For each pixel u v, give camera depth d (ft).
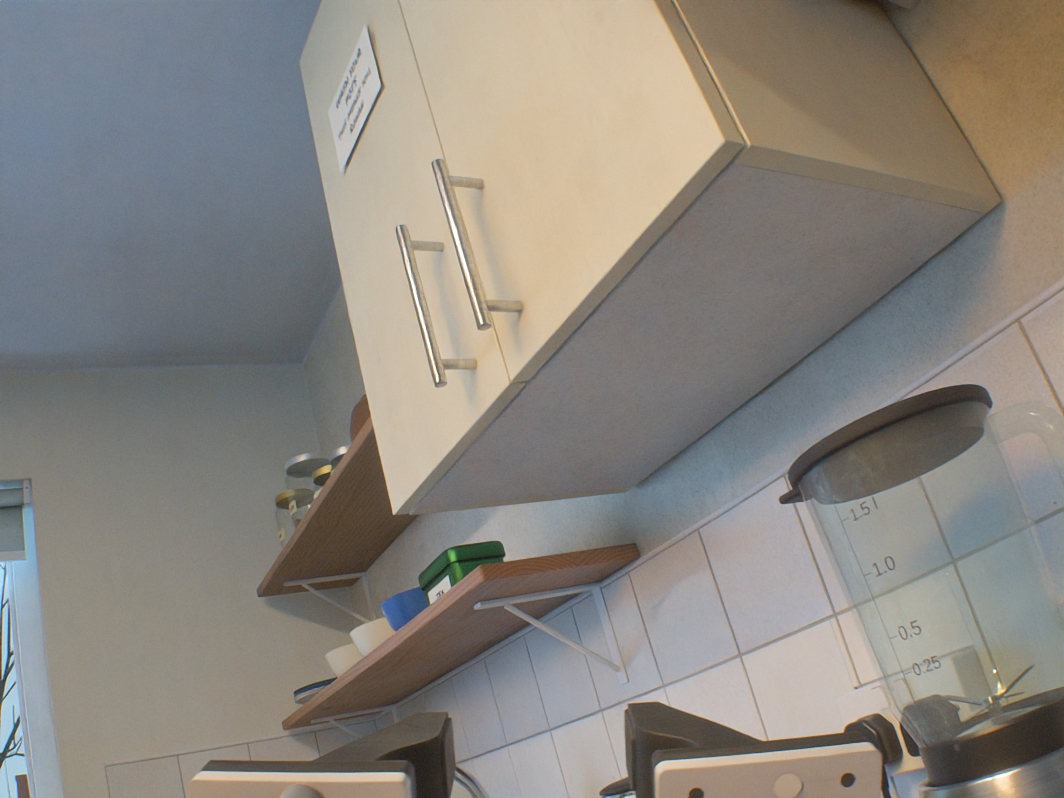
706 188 1.848
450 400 2.772
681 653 3.482
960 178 2.160
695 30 1.863
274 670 6.334
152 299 6.200
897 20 2.503
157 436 6.753
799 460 1.882
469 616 3.889
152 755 5.661
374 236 3.275
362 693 5.251
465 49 2.616
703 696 3.372
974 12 2.273
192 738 5.839
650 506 3.654
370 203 3.303
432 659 4.722
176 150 4.971
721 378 2.850
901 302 2.574
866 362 2.698
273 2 4.242
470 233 2.622
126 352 6.706
